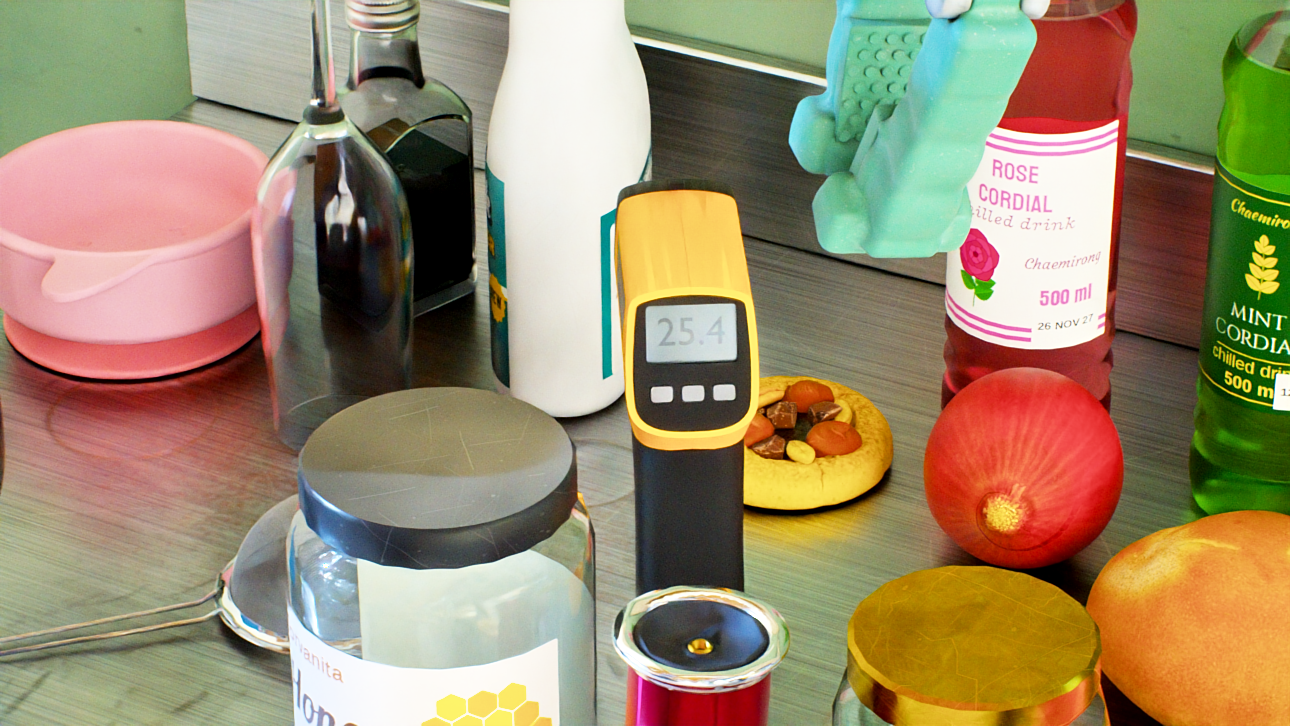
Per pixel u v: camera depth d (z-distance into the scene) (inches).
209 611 48.37
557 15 50.42
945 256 55.95
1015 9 29.35
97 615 48.29
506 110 50.85
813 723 46.03
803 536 49.94
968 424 47.93
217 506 50.70
